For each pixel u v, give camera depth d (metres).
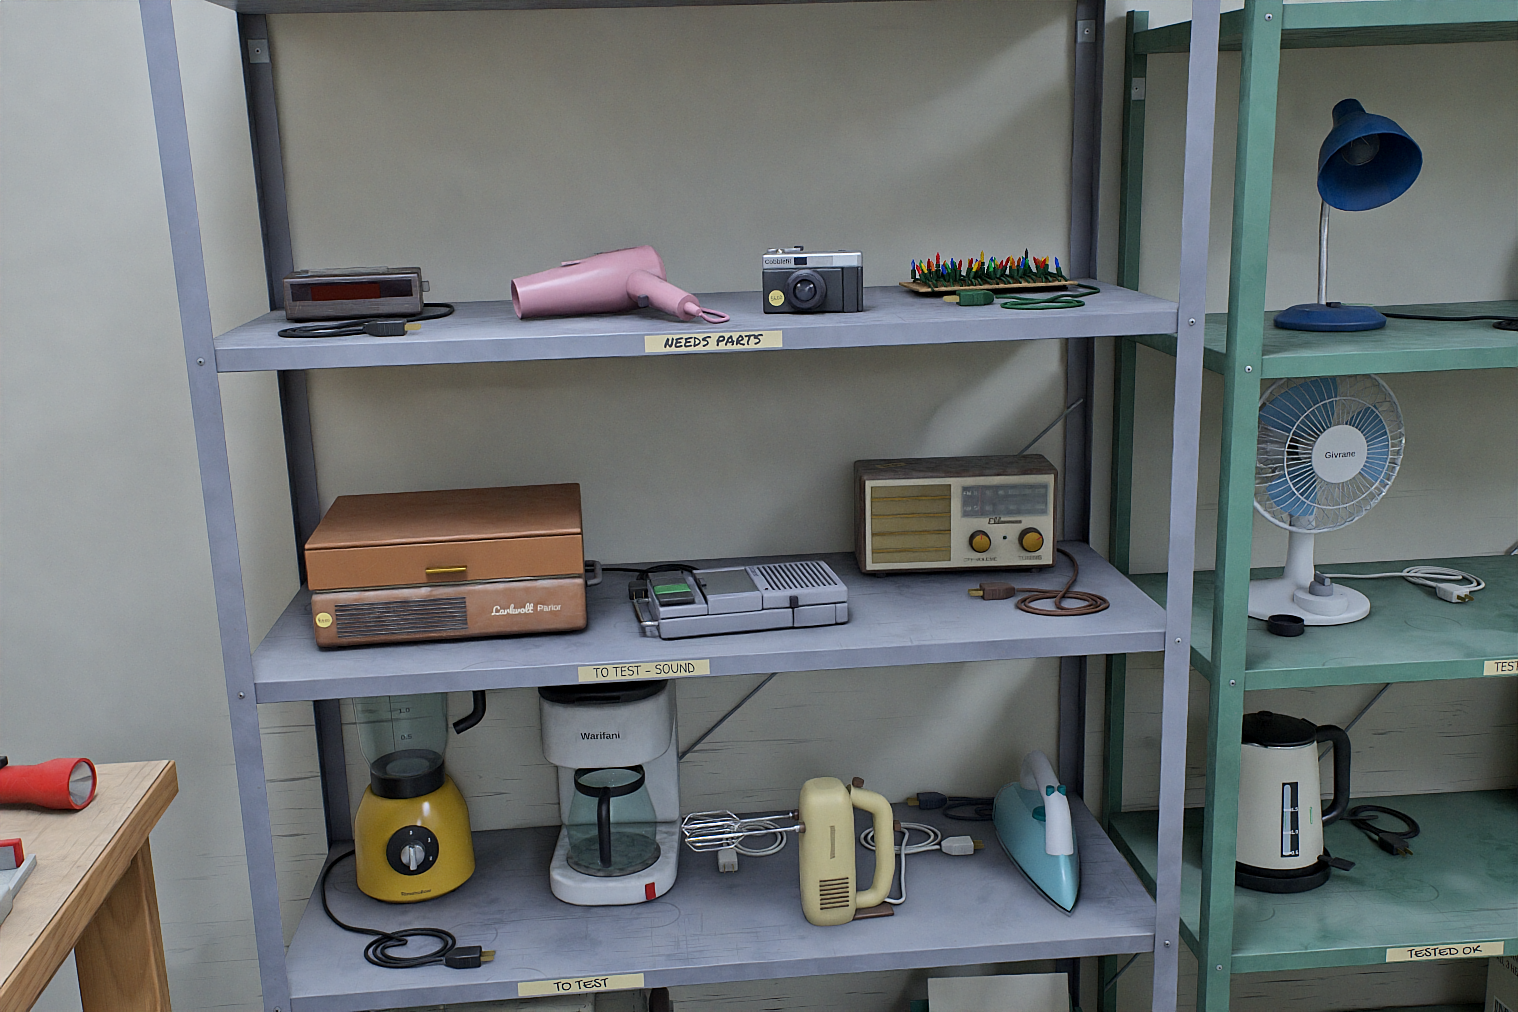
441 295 2.129
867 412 2.224
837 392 2.213
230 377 2.131
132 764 1.748
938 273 2.041
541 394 2.176
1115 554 2.266
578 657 1.824
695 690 2.306
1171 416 2.267
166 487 2.161
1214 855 1.937
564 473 2.207
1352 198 1.930
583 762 2.026
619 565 2.218
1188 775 2.415
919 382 2.220
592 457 2.204
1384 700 2.412
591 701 1.990
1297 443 2.171
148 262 2.084
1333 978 2.528
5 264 2.069
